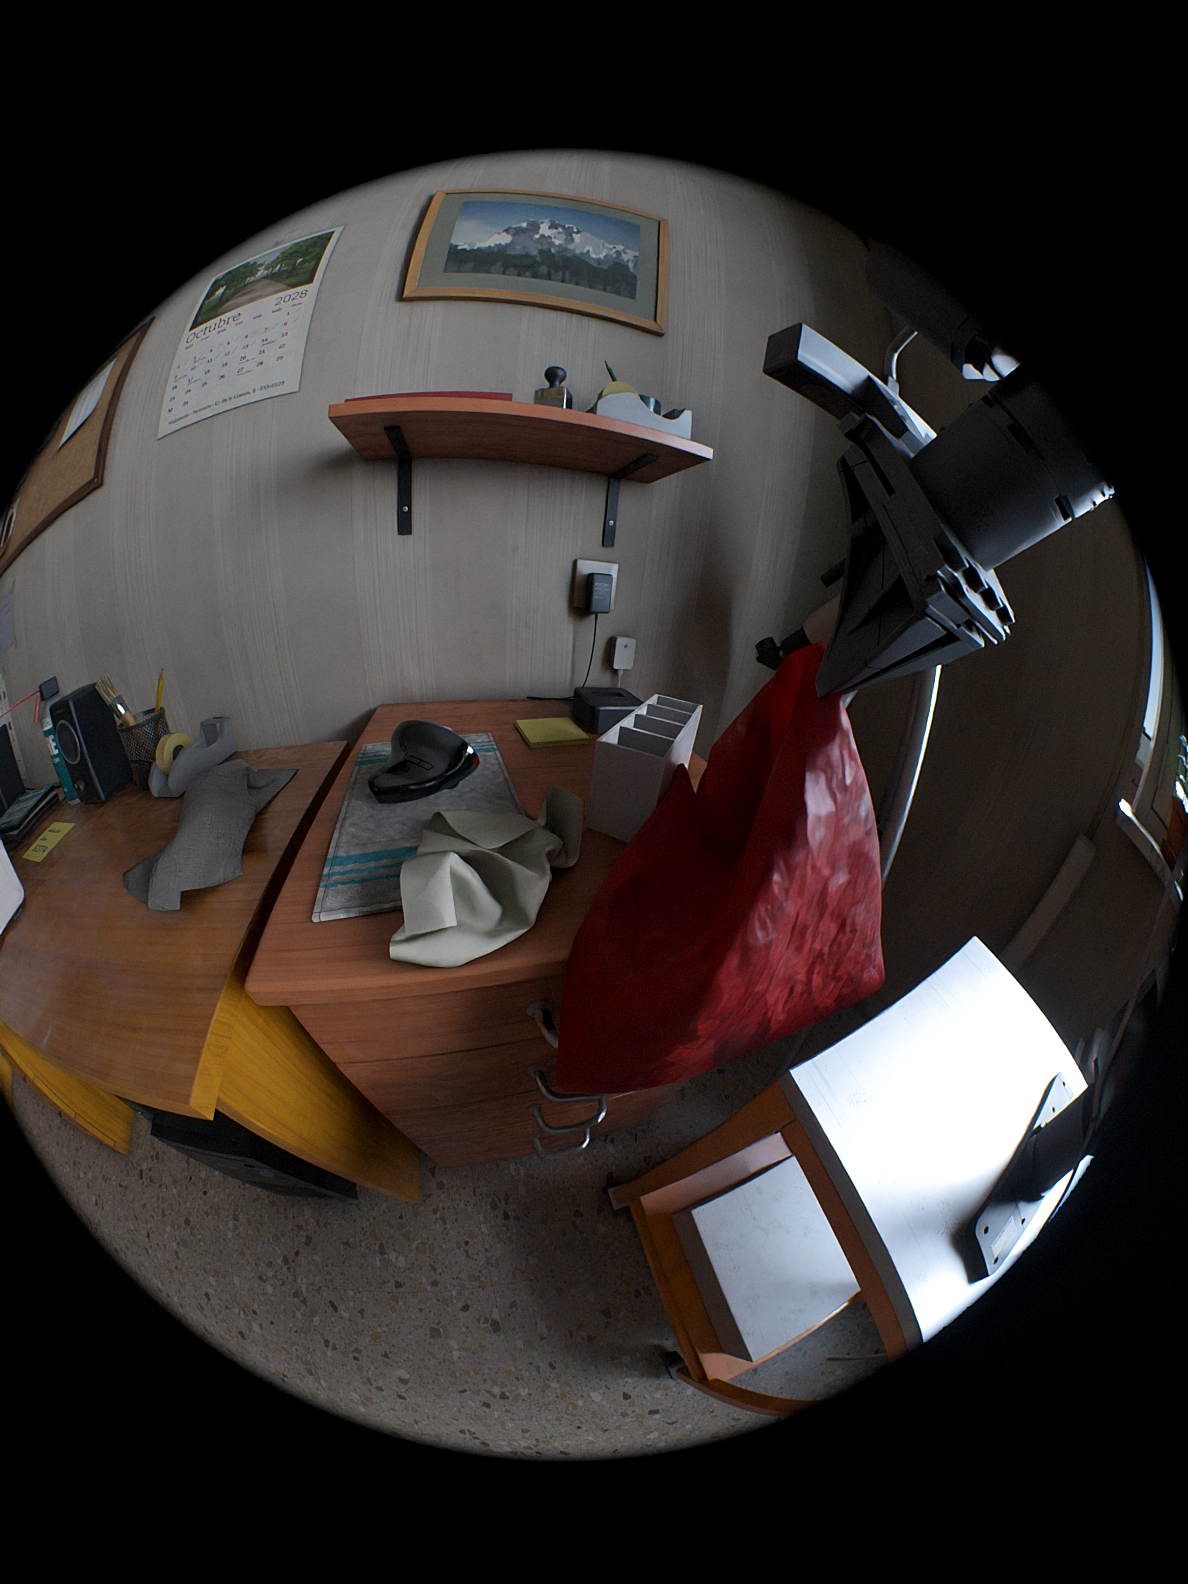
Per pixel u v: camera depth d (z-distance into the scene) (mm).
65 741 258
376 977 200
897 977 792
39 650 290
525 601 618
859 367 85
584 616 658
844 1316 218
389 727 529
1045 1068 113
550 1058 339
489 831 275
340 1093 343
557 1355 270
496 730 541
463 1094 346
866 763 899
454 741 363
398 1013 238
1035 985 400
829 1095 160
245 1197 397
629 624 687
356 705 629
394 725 537
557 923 248
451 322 331
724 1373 144
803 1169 150
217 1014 173
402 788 336
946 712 650
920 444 87
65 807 299
